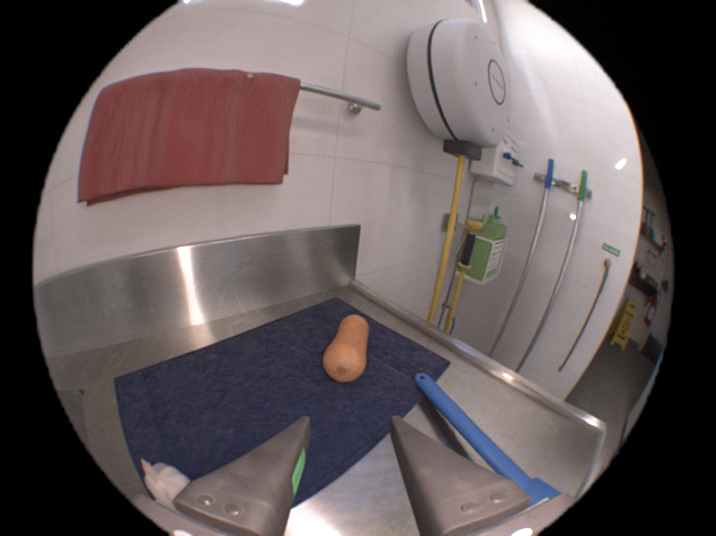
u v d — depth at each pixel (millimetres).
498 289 1202
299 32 317
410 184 684
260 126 314
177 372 280
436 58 383
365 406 288
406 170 652
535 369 1056
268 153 339
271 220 461
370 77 461
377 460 219
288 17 284
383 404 293
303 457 82
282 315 466
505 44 743
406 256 797
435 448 72
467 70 370
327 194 522
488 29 657
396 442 91
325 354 316
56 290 169
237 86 265
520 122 896
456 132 520
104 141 165
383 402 296
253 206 426
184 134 245
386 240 704
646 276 1296
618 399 938
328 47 369
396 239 732
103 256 261
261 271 452
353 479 195
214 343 355
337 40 370
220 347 350
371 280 725
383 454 227
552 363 973
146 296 315
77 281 210
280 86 303
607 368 1361
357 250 598
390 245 723
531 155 910
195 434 203
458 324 1438
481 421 266
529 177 951
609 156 566
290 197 469
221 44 248
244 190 403
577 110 619
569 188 791
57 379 116
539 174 896
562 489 118
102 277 248
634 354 1401
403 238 752
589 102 533
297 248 487
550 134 794
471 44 344
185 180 273
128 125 181
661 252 978
